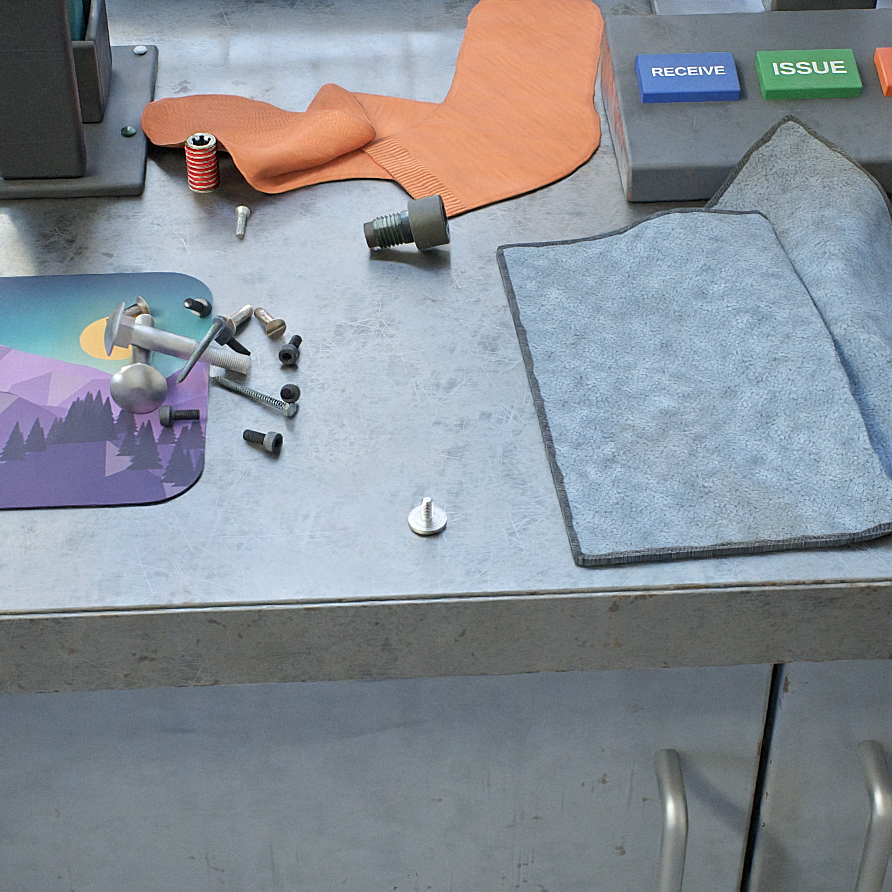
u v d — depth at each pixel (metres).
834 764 0.928
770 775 0.933
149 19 1.147
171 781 0.911
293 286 0.946
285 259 0.963
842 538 0.805
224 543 0.809
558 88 1.083
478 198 1.000
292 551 0.805
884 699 0.902
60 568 0.798
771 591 0.792
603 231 0.981
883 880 0.924
